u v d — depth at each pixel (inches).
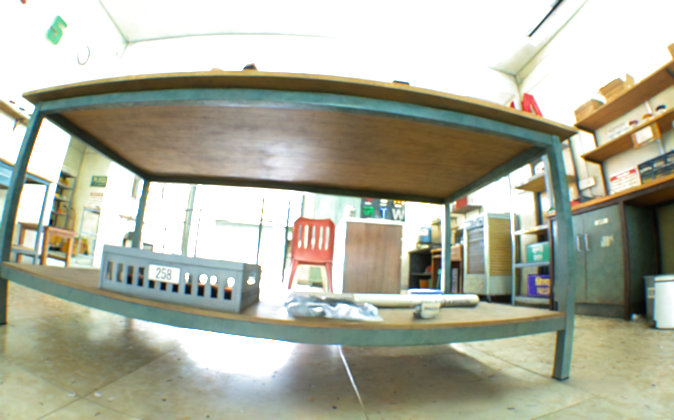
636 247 50.57
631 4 49.73
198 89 26.97
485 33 104.34
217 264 24.24
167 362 27.10
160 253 23.85
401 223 110.41
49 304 35.22
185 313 22.39
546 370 27.15
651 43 80.48
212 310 23.08
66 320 30.62
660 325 31.08
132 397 17.35
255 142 40.67
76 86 24.00
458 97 26.70
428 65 122.45
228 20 109.31
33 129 24.73
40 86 67.54
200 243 330.62
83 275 28.81
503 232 122.64
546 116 105.94
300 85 26.87
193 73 25.02
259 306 29.26
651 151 54.13
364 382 28.76
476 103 26.78
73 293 21.44
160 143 41.21
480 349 41.09
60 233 71.66
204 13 103.64
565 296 25.50
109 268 24.11
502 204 141.53
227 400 21.18
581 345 34.53
